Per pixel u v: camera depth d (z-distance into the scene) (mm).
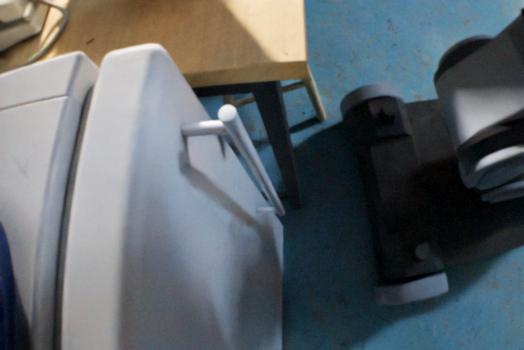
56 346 155
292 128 1066
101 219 159
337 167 1008
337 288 910
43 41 335
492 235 722
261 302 531
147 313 161
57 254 171
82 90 196
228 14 293
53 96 185
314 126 1057
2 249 141
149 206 172
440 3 1128
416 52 1080
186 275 220
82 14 334
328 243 949
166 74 194
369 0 1174
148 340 159
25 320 146
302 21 278
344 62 1108
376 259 849
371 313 875
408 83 1051
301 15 280
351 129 952
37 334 145
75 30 328
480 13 1092
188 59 284
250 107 1110
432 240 712
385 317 865
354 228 950
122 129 172
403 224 748
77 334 144
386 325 858
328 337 874
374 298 885
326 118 1058
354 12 1165
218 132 216
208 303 263
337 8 1181
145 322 158
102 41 312
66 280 154
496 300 818
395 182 778
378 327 860
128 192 162
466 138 377
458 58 380
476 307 825
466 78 370
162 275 183
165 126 194
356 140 903
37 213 162
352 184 986
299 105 1085
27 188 168
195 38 291
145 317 159
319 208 982
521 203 728
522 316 787
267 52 273
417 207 753
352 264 922
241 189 405
